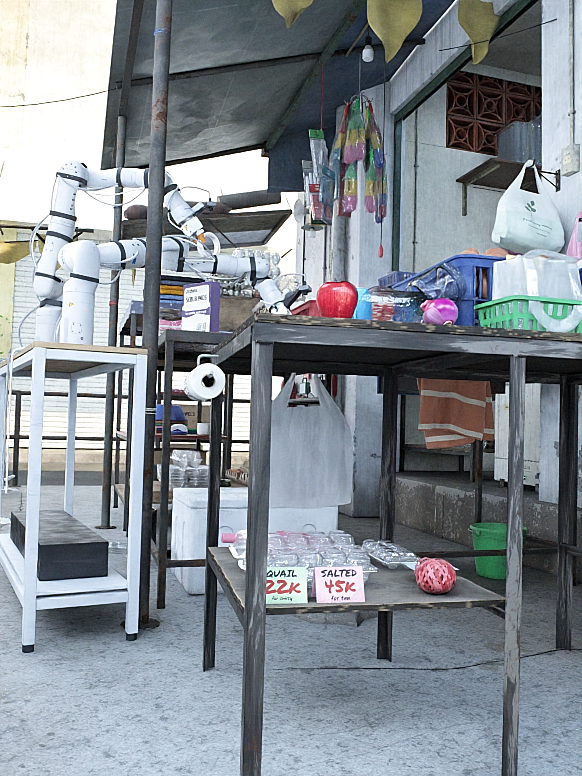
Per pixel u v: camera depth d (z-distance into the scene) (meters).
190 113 4.165
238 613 1.196
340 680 1.632
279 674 1.661
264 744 1.293
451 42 3.912
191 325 2.458
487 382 1.951
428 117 4.936
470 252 1.481
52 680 1.575
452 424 1.878
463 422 1.895
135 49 3.265
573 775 1.197
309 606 1.149
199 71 3.788
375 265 4.619
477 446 3.346
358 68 4.322
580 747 1.305
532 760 1.251
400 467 4.754
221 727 1.360
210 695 1.520
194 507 2.406
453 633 2.029
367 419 4.565
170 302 3.870
